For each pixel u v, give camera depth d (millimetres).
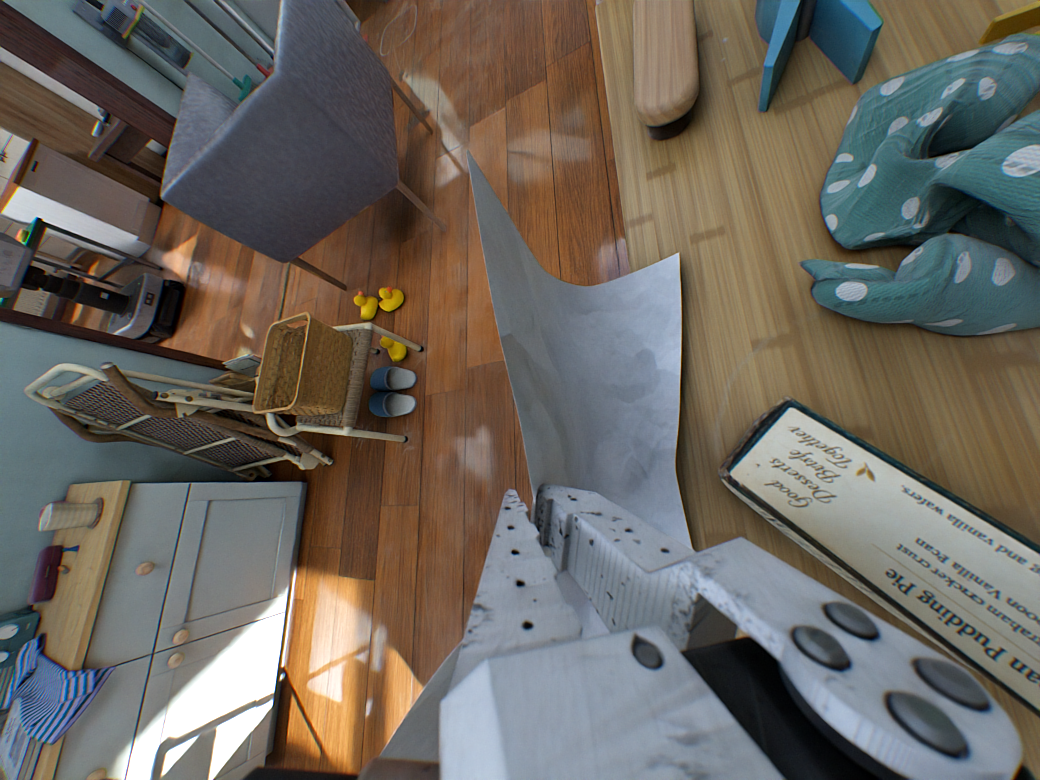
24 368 1201
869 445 102
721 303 213
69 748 907
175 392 1121
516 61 1631
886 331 175
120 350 1412
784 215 208
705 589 60
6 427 1152
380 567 1311
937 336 166
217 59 1907
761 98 221
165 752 1059
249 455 1467
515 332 134
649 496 213
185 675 1122
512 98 1585
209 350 2412
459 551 1176
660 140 258
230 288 2490
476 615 61
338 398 1155
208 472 1603
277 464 1753
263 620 1326
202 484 1227
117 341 1399
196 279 2826
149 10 1598
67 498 1229
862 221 173
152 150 3923
